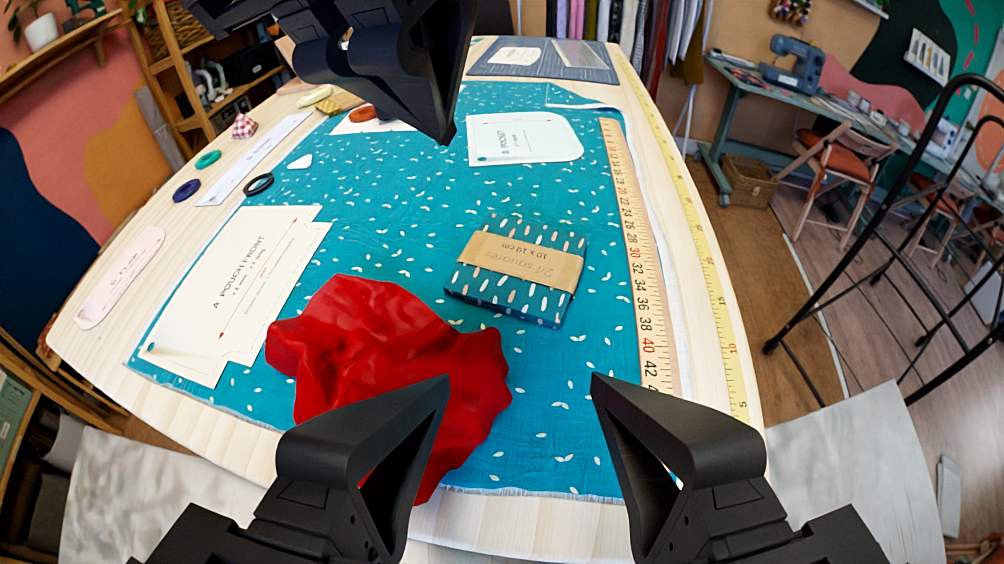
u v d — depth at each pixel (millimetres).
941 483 582
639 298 281
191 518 52
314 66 94
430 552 216
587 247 327
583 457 209
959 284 1260
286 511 58
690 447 63
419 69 93
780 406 1035
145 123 1236
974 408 705
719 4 1337
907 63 1003
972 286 1114
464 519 188
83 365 253
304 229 365
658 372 238
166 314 297
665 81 1817
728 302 279
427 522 187
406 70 88
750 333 1251
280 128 574
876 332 1159
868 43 1088
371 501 93
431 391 120
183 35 1056
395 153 459
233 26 94
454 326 279
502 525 185
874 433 219
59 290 894
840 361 1103
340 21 89
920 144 404
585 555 169
